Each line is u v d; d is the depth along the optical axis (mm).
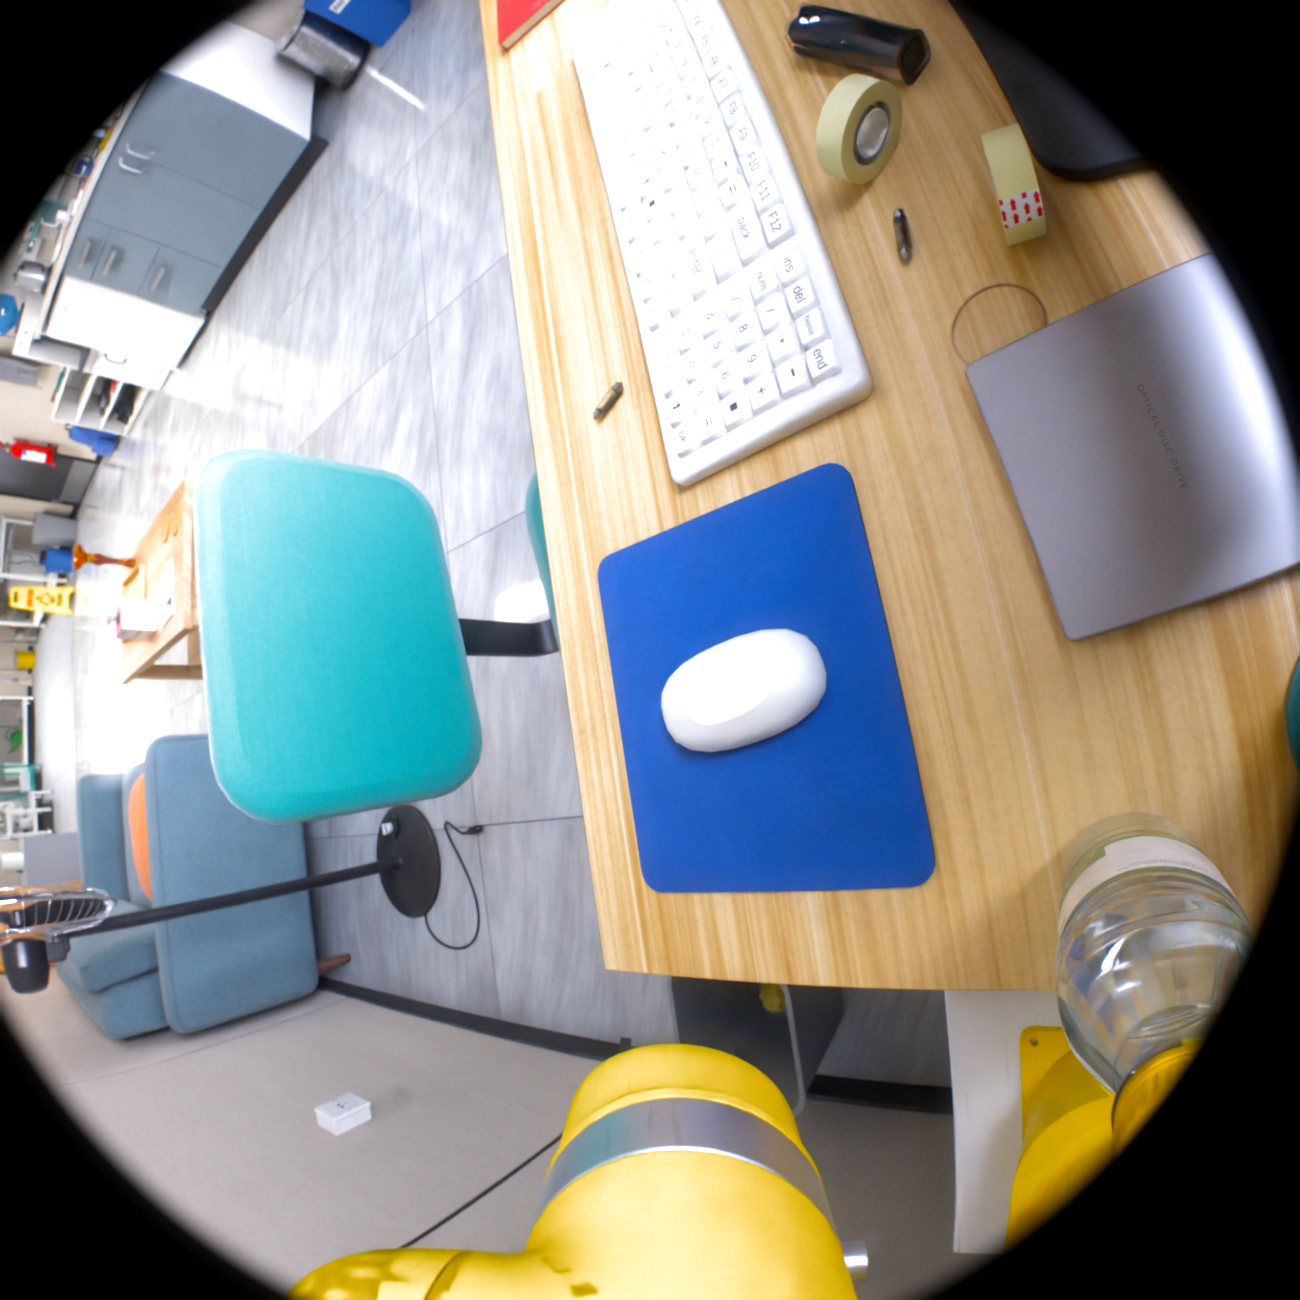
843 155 314
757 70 392
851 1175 769
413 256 2001
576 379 484
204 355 3410
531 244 527
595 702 455
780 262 352
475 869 1639
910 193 328
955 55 307
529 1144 985
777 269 360
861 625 336
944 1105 860
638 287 432
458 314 1815
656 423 433
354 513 734
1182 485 237
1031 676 286
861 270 346
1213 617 238
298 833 1950
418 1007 1718
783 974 356
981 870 295
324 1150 1010
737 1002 1065
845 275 352
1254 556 218
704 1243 99
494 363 1694
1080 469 264
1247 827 223
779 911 360
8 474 5109
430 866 1731
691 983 987
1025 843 283
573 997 1406
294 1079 1323
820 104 363
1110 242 264
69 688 5856
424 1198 855
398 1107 1161
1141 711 256
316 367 2401
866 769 330
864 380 327
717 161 383
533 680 1536
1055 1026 320
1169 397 240
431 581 772
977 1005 348
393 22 2238
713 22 393
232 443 2959
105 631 4703
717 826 384
